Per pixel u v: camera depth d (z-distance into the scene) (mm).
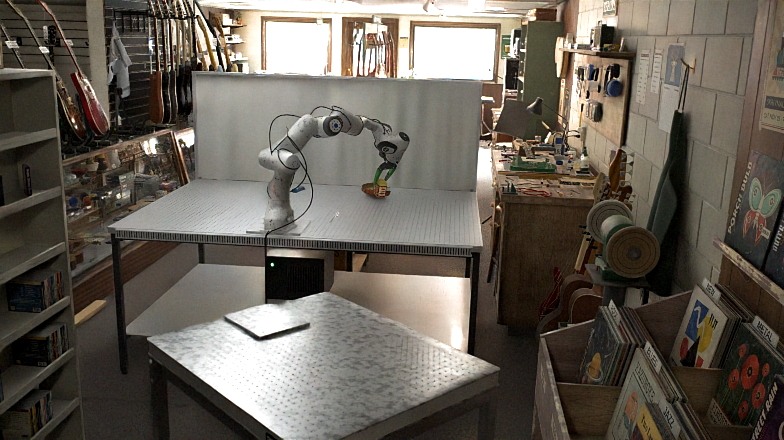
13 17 6533
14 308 2727
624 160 3775
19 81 2675
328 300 2817
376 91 4702
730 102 2558
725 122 2598
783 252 1986
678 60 3216
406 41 13015
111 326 4486
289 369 2228
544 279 4430
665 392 1899
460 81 4618
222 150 4867
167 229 3655
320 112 4761
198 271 4854
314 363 2275
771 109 2203
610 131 4500
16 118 2710
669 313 2505
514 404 3691
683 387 2202
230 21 12399
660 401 1825
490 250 6373
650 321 2518
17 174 2757
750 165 2318
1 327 2583
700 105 2885
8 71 2506
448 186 4819
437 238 3652
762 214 2162
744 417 1971
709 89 2801
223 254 6010
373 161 4813
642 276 3003
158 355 2367
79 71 5159
